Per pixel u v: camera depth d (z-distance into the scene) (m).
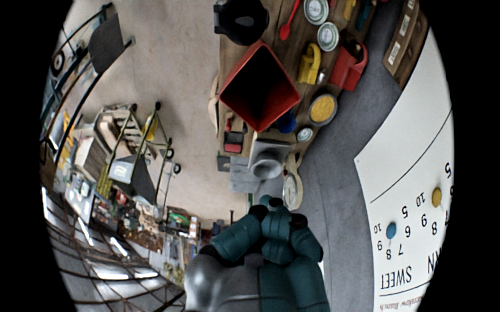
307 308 0.066
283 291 0.067
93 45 0.339
